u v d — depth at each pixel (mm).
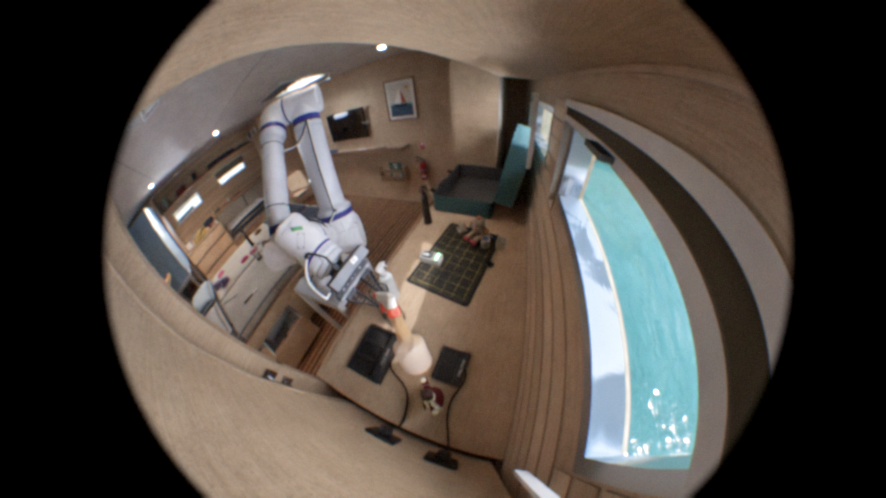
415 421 475
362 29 96
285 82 950
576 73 291
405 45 182
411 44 182
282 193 488
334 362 608
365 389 546
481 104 1097
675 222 67
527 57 264
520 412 424
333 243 439
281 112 449
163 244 628
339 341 670
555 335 373
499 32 137
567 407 226
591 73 224
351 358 602
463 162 1475
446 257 942
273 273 1275
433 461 287
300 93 446
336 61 1052
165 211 824
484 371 582
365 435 306
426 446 400
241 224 2152
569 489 99
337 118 2070
